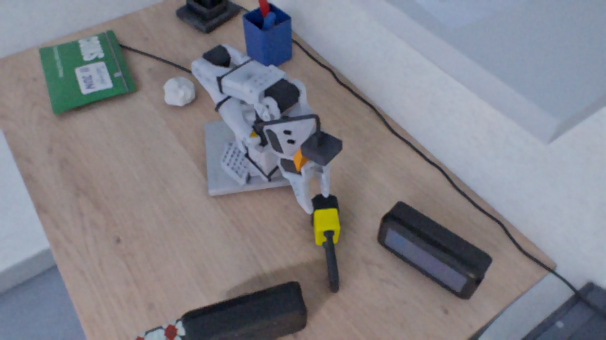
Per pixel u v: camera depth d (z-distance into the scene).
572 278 0.671
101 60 0.910
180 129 0.840
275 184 0.751
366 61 0.846
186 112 0.866
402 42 0.739
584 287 0.622
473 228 0.712
